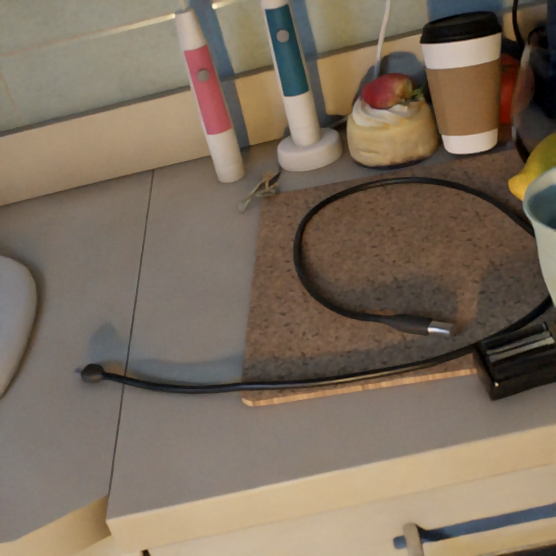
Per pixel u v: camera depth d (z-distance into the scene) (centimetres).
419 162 74.9
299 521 54.2
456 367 52.1
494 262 59.9
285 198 74.2
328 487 48.5
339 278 62.5
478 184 68.9
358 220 68.5
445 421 49.2
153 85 83.0
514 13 78.5
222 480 49.3
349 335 56.9
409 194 70.1
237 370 57.1
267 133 84.8
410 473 48.3
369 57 81.4
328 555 56.1
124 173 86.0
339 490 48.7
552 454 48.3
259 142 85.2
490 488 53.8
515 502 54.7
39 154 84.2
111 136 83.8
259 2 79.5
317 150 77.6
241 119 83.8
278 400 53.5
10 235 81.1
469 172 70.8
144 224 76.9
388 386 52.6
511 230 62.6
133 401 56.9
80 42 80.3
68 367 61.7
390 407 51.1
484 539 56.4
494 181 68.8
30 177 85.5
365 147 74.8
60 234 79.0
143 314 65.1
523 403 49.0
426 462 48.0
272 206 73.5
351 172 76.3
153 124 83.4
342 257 64.7
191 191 80.2
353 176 75.6
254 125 84.2
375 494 49.0
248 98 82.7
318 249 66.3
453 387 51.3
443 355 52.4
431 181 70.2
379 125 73.8
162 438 53.3
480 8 81.2
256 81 81.8
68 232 79.0
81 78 82.1
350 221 68.7
